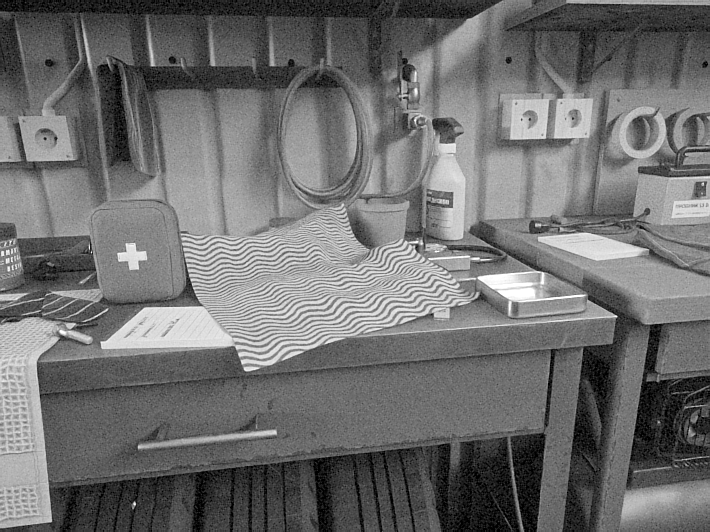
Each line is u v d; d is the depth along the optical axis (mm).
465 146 1084
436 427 640
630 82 1112
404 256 773
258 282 700
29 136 904
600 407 1099
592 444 1093
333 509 730
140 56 952
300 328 586
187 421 585
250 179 1033
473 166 1105
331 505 737
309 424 610
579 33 1056
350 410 614
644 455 992
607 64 1083
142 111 921
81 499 709
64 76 932
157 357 536
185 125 986
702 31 1080
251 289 680
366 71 1011
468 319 608
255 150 1019
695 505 986
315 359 565
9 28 909
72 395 555
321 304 623
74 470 579
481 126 1089
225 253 773
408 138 1060
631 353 665
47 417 557
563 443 688
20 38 905
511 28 998
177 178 1011
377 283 704
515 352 628
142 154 914
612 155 1121
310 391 599
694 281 672
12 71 926
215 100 988
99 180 1001
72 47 928
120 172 992
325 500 762
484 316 616
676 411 892
